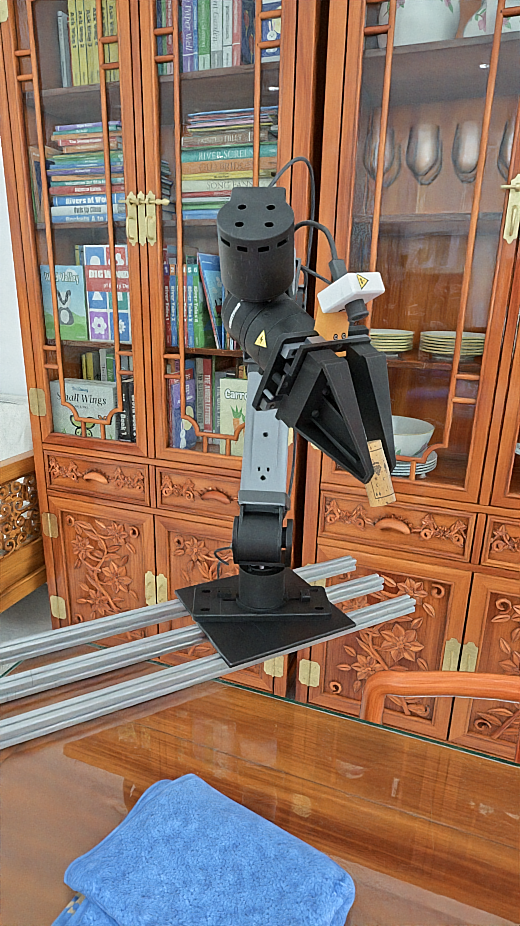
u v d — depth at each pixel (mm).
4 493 1812
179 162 1354
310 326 456
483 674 705
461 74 1253
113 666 681
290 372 430
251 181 1359
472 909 433
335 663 1594
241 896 401
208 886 408
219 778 544
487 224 1253
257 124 1264
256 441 738
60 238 1722
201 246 1768
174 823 455
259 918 385
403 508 1392
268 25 1261
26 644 696
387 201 1540
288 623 740
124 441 1651
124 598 1818
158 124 1354
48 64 1589
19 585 1907
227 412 1555
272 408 462
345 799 525
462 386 1602
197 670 656
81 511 1769
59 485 1782
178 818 459
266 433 745
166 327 1530
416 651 1484
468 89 1346
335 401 438
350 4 1132
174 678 643
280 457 733
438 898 441
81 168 1499
